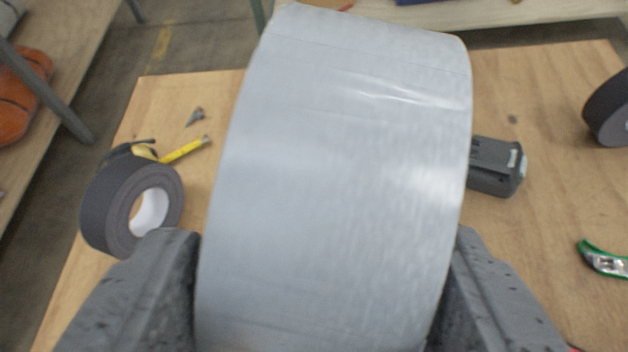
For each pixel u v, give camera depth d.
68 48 1.917
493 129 0.619
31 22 2.087
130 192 0.475
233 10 2.303
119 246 0.482
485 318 0.068
